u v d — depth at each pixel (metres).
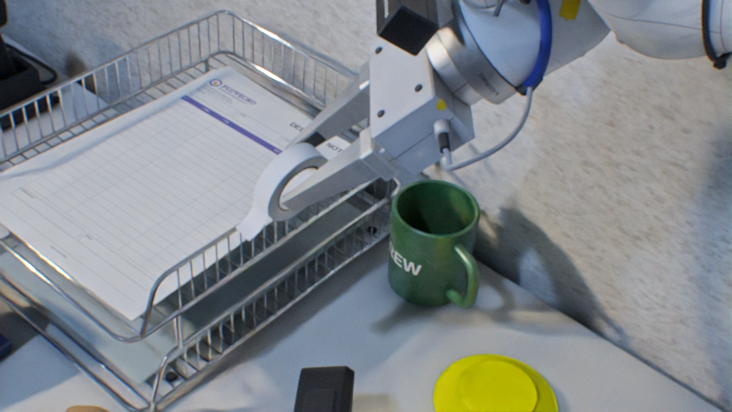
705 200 0.841
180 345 0.855
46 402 0.877
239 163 0.973
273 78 1.092
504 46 0.649
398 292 0.988
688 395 0.922
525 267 1.027
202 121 1.019
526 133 0.939
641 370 0.941
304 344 0.942
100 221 0.902
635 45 0.592
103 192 0.931
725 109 0.788
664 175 0.857
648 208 0.885
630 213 0.901
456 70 0.673
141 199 0.927
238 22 1.154
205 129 1.010
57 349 0.913
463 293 1.002
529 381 0.901
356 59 1.049
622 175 0.887
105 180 0.944
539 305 0.996
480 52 0.654
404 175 1.086
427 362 0.934
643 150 0.859
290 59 1.122
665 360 0.958
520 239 1.012
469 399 0.883
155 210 0.917
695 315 0.907
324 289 0.996
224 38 1.187
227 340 0.940
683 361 0.943
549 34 0.628
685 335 0.926
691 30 0.554
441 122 0.663
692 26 0.551
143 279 0.852
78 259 0.866
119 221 0.903
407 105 0.667
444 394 0.899
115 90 1.420
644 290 0.934
